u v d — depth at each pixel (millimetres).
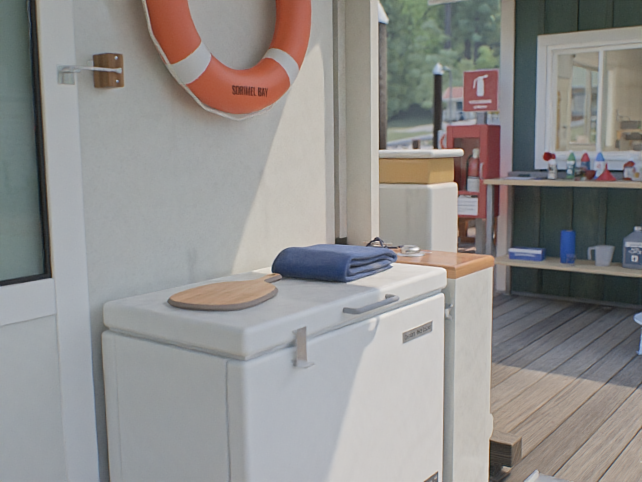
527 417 3252
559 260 5452
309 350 1591
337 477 1711
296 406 1568
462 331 2142
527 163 5775
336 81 2440
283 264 1934
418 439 2015
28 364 1556
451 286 2093
